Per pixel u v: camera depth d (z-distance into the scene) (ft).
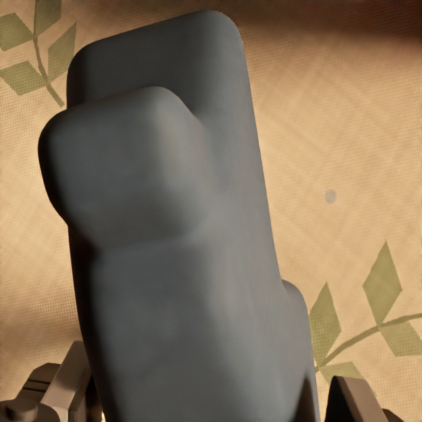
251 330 0.367
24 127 1.021
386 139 0.853
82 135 0.309
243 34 0.909
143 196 0.314
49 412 0.381
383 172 0.856
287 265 0.902
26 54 1.019
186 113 0.311
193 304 0.353
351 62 0.864
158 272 0.357
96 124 0.307
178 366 0.374
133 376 0.384
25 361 1.030
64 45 0.999
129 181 0.310
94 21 0.978
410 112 0.840
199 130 0.345
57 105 1.009
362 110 0.862
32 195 1.019
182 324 0.358
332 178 0.876
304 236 0.891
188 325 0.357
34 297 1.023
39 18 1.014
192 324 0.357
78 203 0.321
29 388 0.457
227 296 0.352
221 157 0.366
